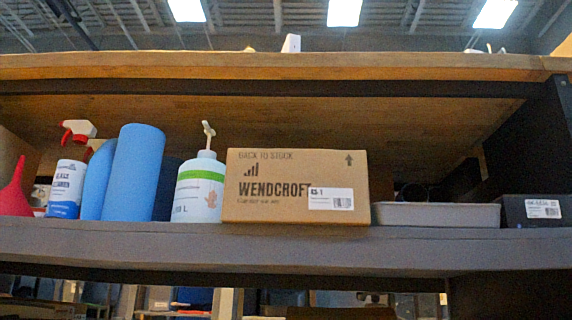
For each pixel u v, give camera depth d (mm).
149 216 857
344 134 1206
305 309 1221
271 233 735
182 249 728
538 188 921
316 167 767
